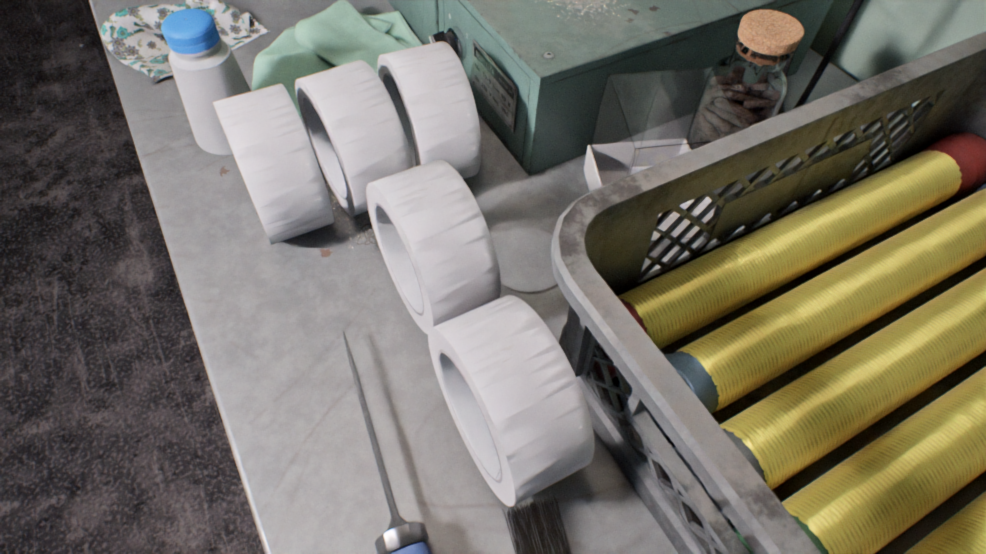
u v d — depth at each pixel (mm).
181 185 509
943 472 329
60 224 1529
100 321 1371
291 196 411
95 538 1109
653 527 361
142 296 1413
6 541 1102
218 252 469
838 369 365
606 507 367
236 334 428
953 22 541
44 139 1703
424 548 327
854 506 315
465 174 480
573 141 521
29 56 1916
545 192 516
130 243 1501
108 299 1405
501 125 535
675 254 423
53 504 1141
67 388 1276
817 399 350
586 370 370
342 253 472
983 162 475
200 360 1322
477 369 298
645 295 389
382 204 379
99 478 1171
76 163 1653
